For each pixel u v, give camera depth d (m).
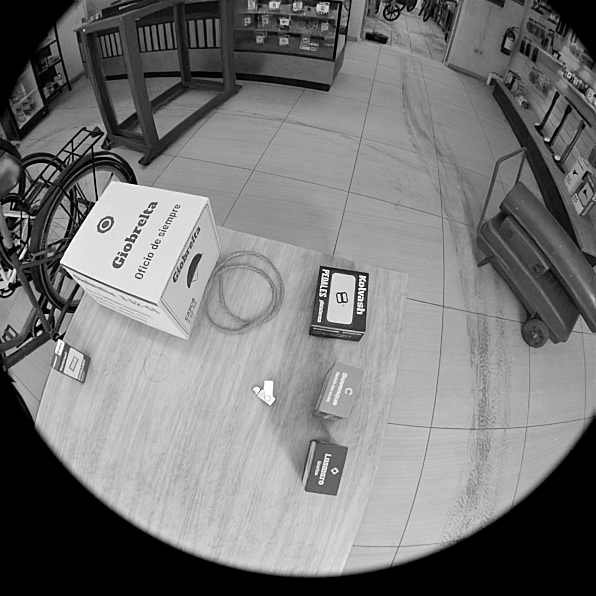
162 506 0.354
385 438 0.995
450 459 0.919
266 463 0.456
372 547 0.672
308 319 0.650
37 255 0.671
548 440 0.892
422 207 1.758
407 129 2.282
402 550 0.647
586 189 1.455
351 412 0.532
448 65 3.614
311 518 0.385
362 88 2.675
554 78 2.033
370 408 0.538
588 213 1.502
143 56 2.453
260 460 0.458
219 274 0.691
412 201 1.779
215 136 2.027
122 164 1.104
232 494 0.404
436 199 1.814
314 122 2.203
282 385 0.558
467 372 1.167
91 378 0.494
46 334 0.782
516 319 1.335
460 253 1.573
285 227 1.583
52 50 2.248
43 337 0.758
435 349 1.238
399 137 2.192
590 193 1.407
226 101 2.348
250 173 1.810
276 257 0.738
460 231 1.671
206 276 0.654
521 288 1.252
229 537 0.337
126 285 0.451
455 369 1.178
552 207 1.835
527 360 1.189
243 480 0.427
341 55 2.533
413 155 2.068
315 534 0.360
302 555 0.324
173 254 0.498
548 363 1.167
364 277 0.654
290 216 1.629
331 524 0.377
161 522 0.327
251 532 0.352
